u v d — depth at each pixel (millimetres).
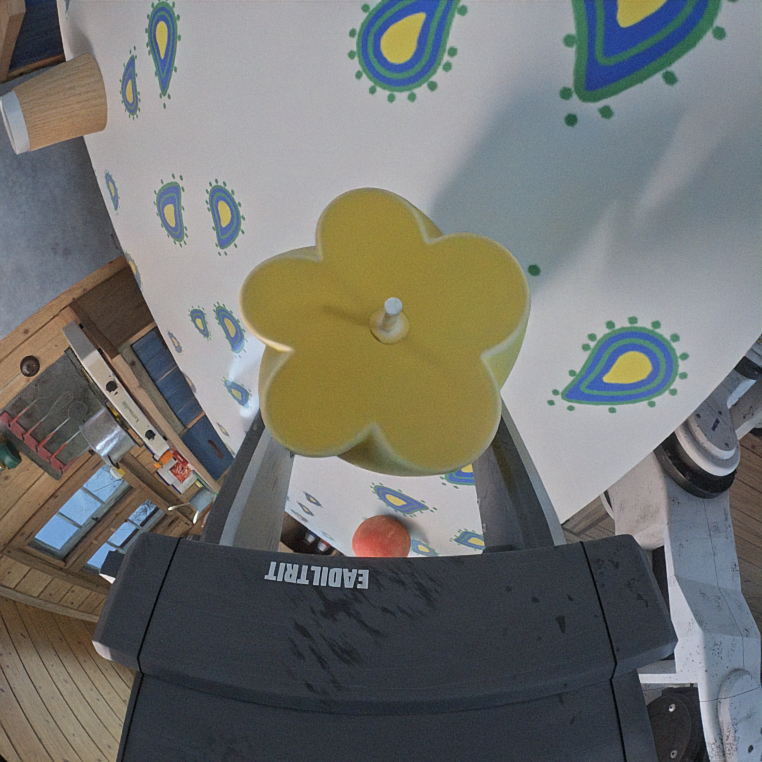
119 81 199
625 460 177
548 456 215
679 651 176
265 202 211
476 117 113
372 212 71
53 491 1109
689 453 276
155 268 411
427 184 146
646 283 116
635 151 88
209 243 286
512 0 72
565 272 136
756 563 905
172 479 1653
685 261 100
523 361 180
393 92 122
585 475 205
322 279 70
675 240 98
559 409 186
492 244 72
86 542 1340
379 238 71
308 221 202
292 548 2571
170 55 156
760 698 101
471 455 69
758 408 425
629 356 140
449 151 129
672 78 63
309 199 190
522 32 80
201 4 119
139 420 1053
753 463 747
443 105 116
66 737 506
